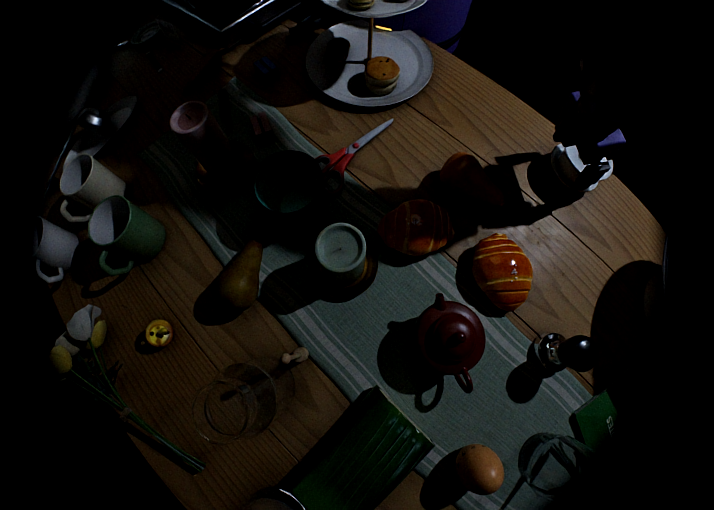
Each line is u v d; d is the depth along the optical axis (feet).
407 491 1.176
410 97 1.779
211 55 1.820
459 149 1.662
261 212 1.568
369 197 1.578
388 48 1.893
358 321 1.393
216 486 1.188
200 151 1.321
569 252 1.471
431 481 1.181
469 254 1.480
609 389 1.225
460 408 1.270
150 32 2.059
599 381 1.274
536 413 1.248
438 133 1.696
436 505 1.152
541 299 1.404
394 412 1.131
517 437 1.221
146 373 1.338
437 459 1.208
